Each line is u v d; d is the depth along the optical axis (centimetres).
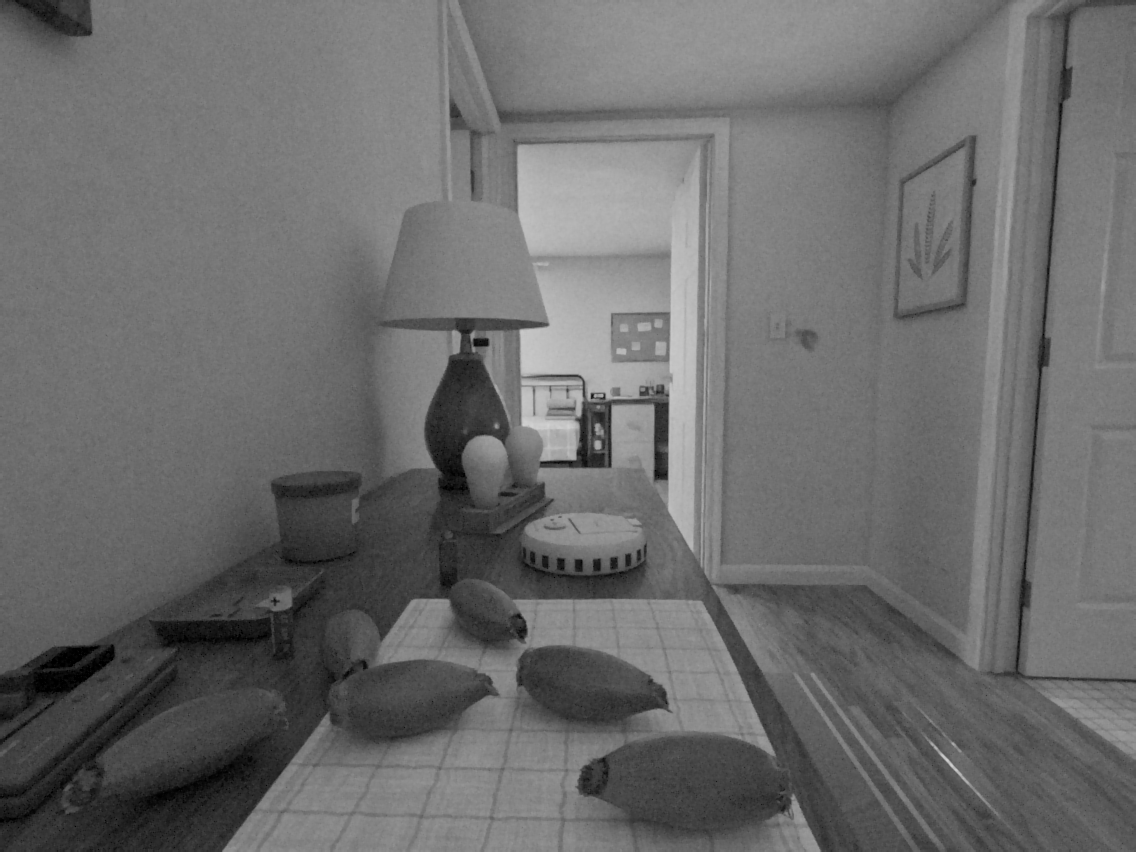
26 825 26.0
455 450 96.8
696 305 272.4
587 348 577.2
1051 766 145.6
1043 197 174.6
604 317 573.2
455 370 99.2
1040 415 179.6
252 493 68.0
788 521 268.9
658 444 565.6
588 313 573.5
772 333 259.7
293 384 77.6
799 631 222.0
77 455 44.7
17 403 40.0
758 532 270.1
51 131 42.6
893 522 246.5
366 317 103.2
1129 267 171.0
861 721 164.9
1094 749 151.3
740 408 264.4
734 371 262.7
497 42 198.1
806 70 218.3
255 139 68.9
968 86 197.0
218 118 62.0
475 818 26.1
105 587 47.3
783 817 26.0
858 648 208.1
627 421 521.9
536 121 255.0
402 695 30.8
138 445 50.8
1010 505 183.7
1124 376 174.2
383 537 71.3
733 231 256.3
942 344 212.0
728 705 34.7
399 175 121.6
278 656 41.1
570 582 55.6
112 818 26.4
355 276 98.4
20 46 40.3
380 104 110.6
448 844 24.7
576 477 110.7
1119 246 170.7
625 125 252.2
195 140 58.3
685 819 24.1
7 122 39.4
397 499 92.7
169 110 54.7
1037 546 181.5
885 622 229.3
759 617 234.8
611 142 257.5
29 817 26.5
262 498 70.1
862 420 262.5
